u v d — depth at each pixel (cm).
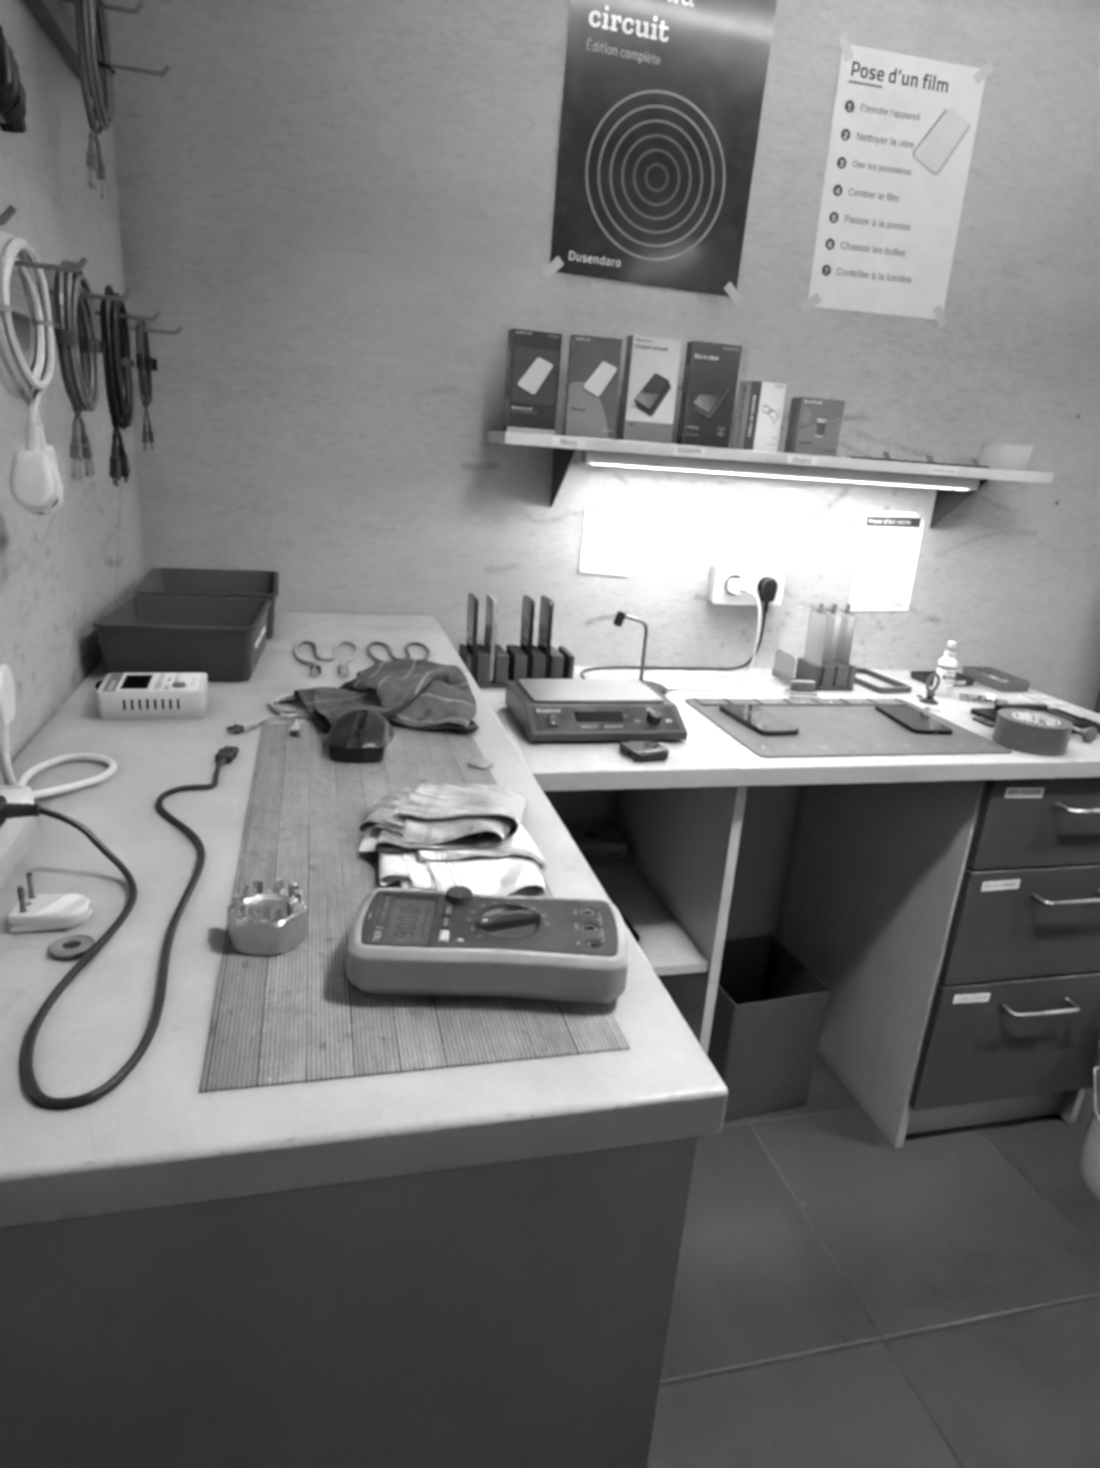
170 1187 43.0
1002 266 178.1
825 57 158.1
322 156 145.0
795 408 167.7
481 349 160.1
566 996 54.8
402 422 160.8
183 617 133.4
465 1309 50.6
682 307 166.0
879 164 165.8
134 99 136.8
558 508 172.5
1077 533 202.5
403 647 144.3
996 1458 118.9
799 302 170.9
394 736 102.0
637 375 158.0
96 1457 47.7
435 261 153.8
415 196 149.9
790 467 165.3
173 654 115.3
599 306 162.5
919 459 187.3
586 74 150.0
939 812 158.0
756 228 164.6
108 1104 45.3
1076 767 146.2
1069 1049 171.1
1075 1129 180.1
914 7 158.9
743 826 203.1
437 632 156.9
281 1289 47.0
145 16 134.0
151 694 101.2
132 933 60.2
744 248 165.3
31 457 76.3
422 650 143.3
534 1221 49.7
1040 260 179.6
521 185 153.2
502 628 177.6
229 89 139.2
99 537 126.1
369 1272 48.1
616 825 192.1
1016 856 152.0
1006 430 190.0
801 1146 170.3
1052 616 208.2
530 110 149.9
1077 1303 142.2
